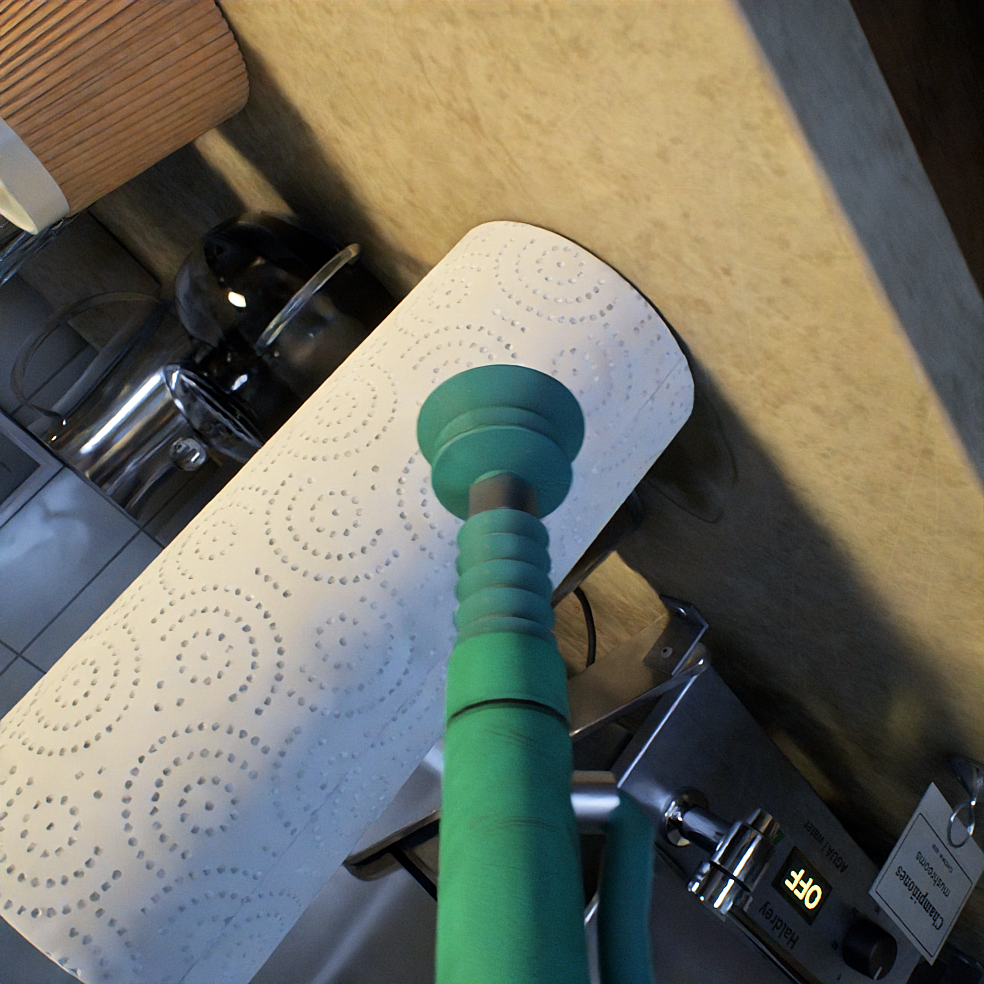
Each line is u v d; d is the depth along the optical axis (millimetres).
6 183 345
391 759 295
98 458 621
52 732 270
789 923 619
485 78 290
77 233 753
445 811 116
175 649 275
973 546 315
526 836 108
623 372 322
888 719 486
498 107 298
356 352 340
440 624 294
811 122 230
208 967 267
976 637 361
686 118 248
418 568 289
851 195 241
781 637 494
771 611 476
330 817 283
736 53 221
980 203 322
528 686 123
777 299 282
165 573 297
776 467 360
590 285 321
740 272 283
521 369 163
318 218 462
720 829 517
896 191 251
